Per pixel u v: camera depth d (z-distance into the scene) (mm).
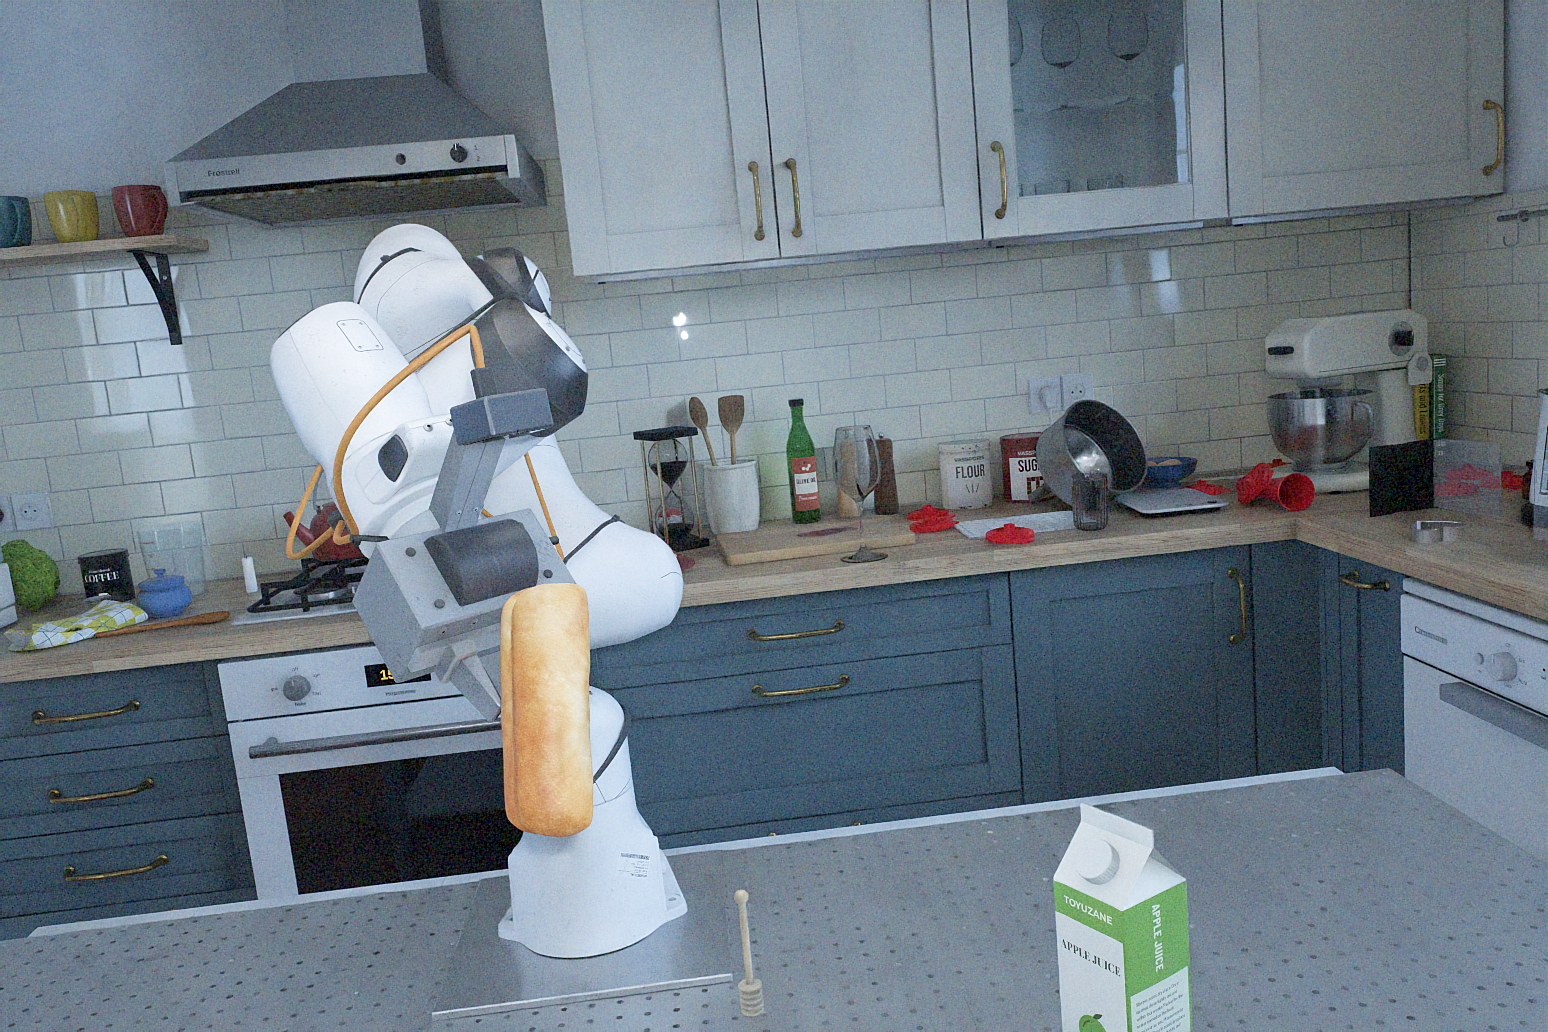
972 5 2289
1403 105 2401
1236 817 1323
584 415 2657
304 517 2635
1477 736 1782
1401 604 1932
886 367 2701
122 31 2465
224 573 2638
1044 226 2364
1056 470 2408
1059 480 2412
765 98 2360
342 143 2099
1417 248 2739
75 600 2535
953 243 2394
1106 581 2224
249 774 2091
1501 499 2182
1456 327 2633
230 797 2137
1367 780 1387
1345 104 2390
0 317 2517
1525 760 1682
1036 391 2728
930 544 2266
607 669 2166
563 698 693
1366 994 978
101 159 2498
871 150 2320
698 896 1239
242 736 2080
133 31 2467
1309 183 2399
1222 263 2735
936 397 2722
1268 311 2762
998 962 1077
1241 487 2387
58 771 2102
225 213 2224
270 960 1207
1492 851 1194
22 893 2137
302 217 2430
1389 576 1986
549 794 687
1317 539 2124
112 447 2577
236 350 2570
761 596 2128
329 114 2183
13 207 2372
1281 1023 950
